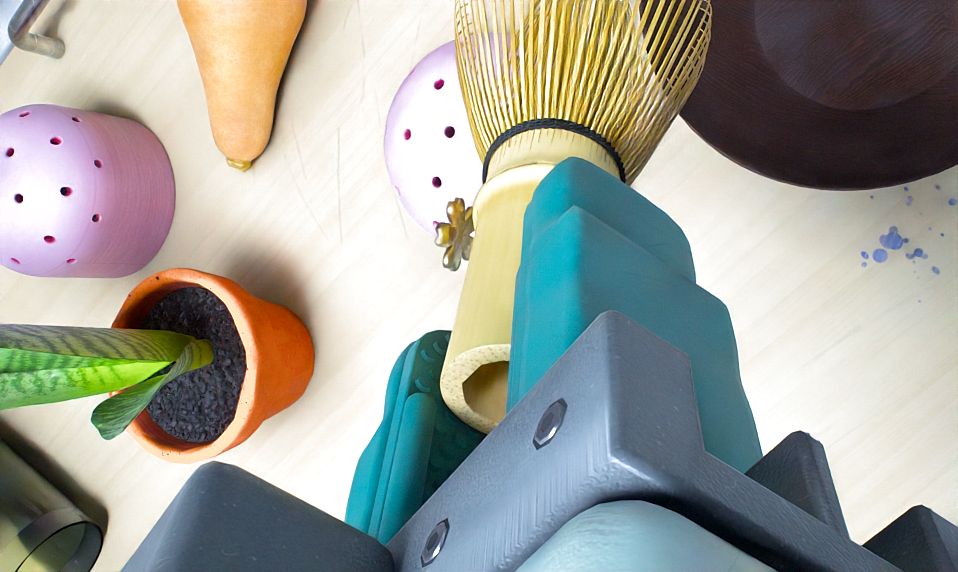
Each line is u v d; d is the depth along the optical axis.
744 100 0.473
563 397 0.090
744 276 0.492
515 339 0.142
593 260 0.140
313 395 0.597
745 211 0.491
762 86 0.480
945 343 0.454
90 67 0.670
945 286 0.454
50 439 0.686
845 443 0.472
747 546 0.081
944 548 0.098
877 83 0.465
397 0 0.573
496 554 0.084
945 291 0.454
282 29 0.563
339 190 0.589
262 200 0.612
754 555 0.081
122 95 0.659
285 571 0.092
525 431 0.093
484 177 0.208
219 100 0.576
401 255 0.572
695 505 0.079
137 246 0.626
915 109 0.453
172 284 0.546
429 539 0.098
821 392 0.477
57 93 0.683
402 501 0.153
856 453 0.470
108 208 0.592
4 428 0.705
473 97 0.216
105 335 0.480
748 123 0.466
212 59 0.565
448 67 0.460
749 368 0.491
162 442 0.548
